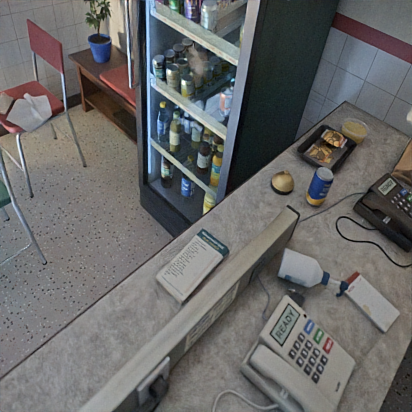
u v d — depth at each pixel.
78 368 0.773
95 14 2.747
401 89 1.508
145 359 0.700
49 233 2.152
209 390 0.776
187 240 1.037
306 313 0.928
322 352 0.819
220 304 0.836
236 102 1.332
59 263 2.027
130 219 2.300
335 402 0.762
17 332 1.748
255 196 1.192
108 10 2.487
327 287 0.989
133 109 2.358
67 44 2.696
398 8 1.391
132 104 2.378
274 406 0.757
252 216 1.131
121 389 0.660
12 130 2.012
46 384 0.745
